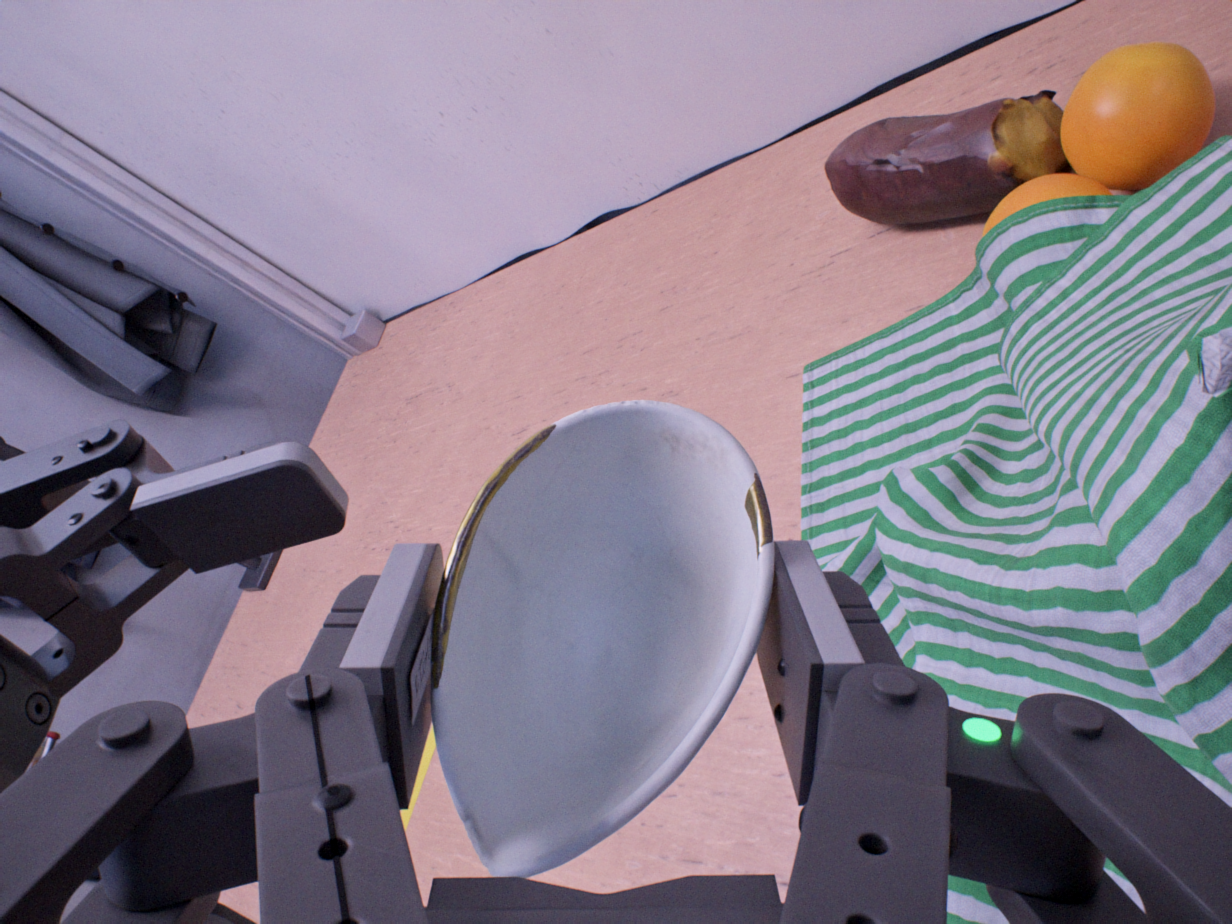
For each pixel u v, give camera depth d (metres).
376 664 0.114
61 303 1.400
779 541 0.145
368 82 0.819
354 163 0.937
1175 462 0.258
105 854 0.090
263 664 0.985
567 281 0.895
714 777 0.493
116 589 0.200
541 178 0.885
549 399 0.812
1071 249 0.423
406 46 0.781
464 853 0.609
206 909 0.107
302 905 0.073
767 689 0.144
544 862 0.126
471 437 0.886
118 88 0.932
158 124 0.971
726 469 0.146
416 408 1.014
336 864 0.076
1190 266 0.359
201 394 1.706
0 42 0.924
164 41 0.849
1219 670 0.261
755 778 0.475
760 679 0.502
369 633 0.120
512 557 0.156
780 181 0.714
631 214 0.866
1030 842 0.101
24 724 0.176
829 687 0.115
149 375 1.502
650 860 0.498
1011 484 0.424
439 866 0.621
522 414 0.835
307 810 0.082
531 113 0.800
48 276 1.432
